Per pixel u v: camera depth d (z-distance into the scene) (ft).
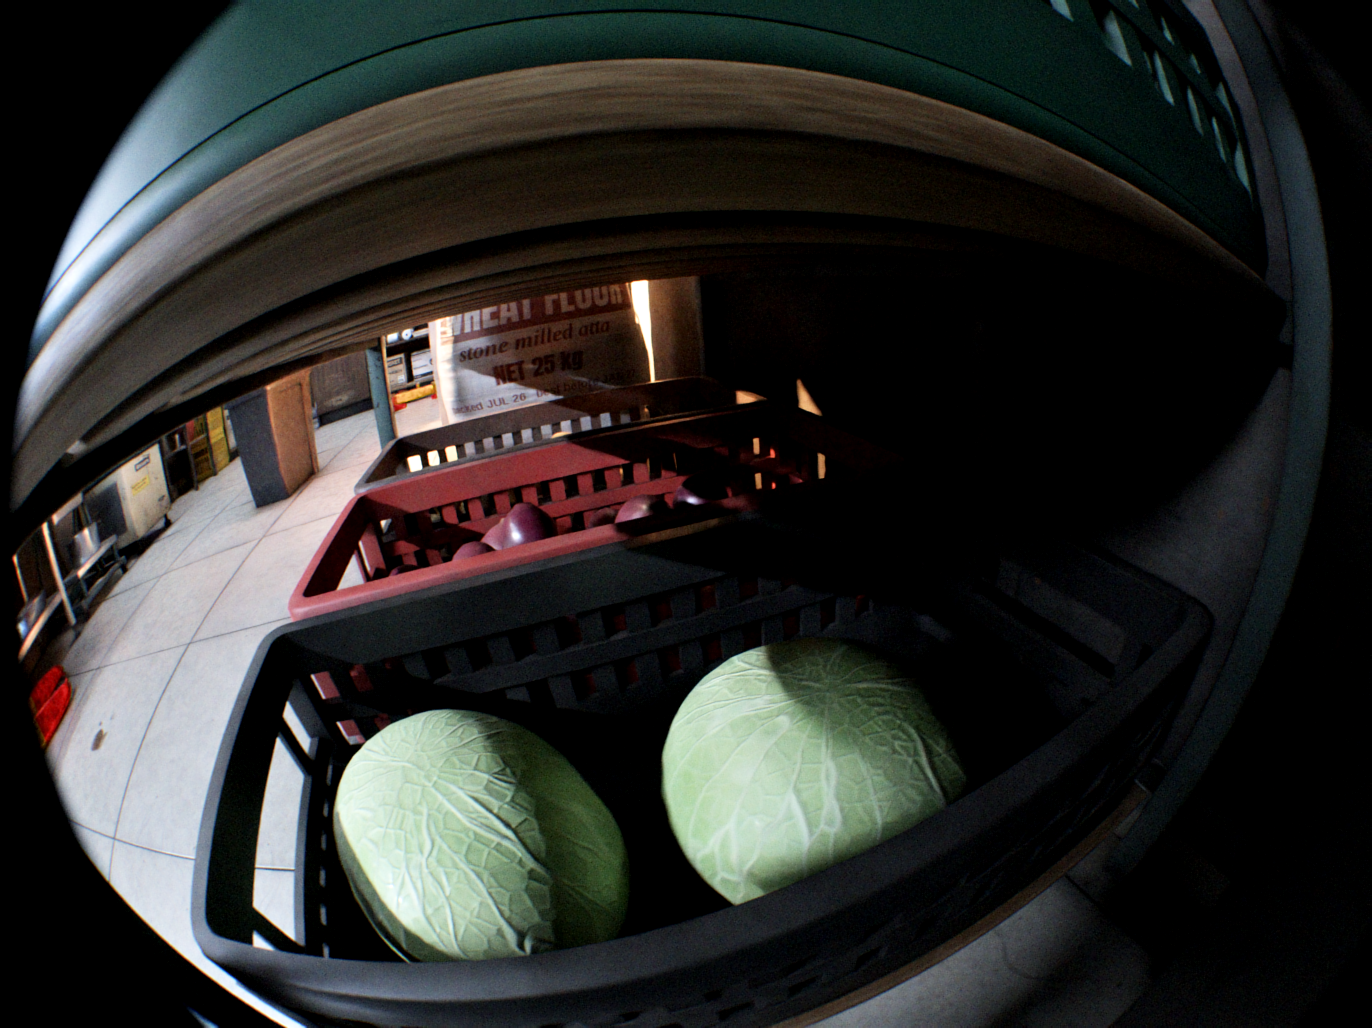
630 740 1.272
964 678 1.398
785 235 0.570
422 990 0.275
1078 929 0.897
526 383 2.945
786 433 2.202
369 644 0.940
